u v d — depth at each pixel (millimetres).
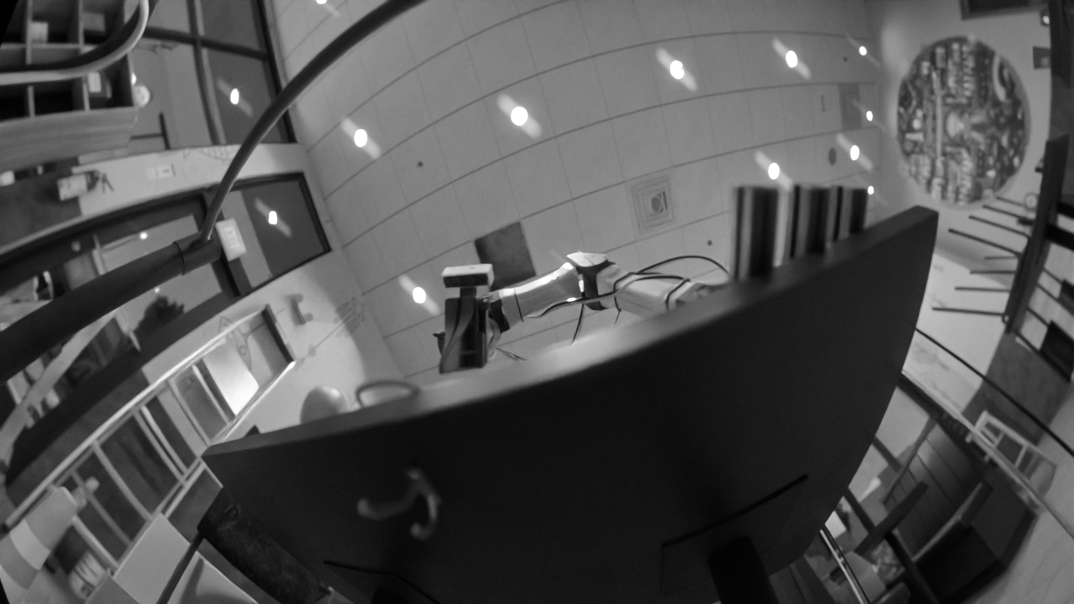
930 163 1467
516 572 290
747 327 159
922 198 1744
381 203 2790
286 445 210
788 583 894
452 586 325
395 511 167
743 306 154
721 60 2192
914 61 1161
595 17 2108
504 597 336
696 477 218
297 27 1849
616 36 2181
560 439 191
